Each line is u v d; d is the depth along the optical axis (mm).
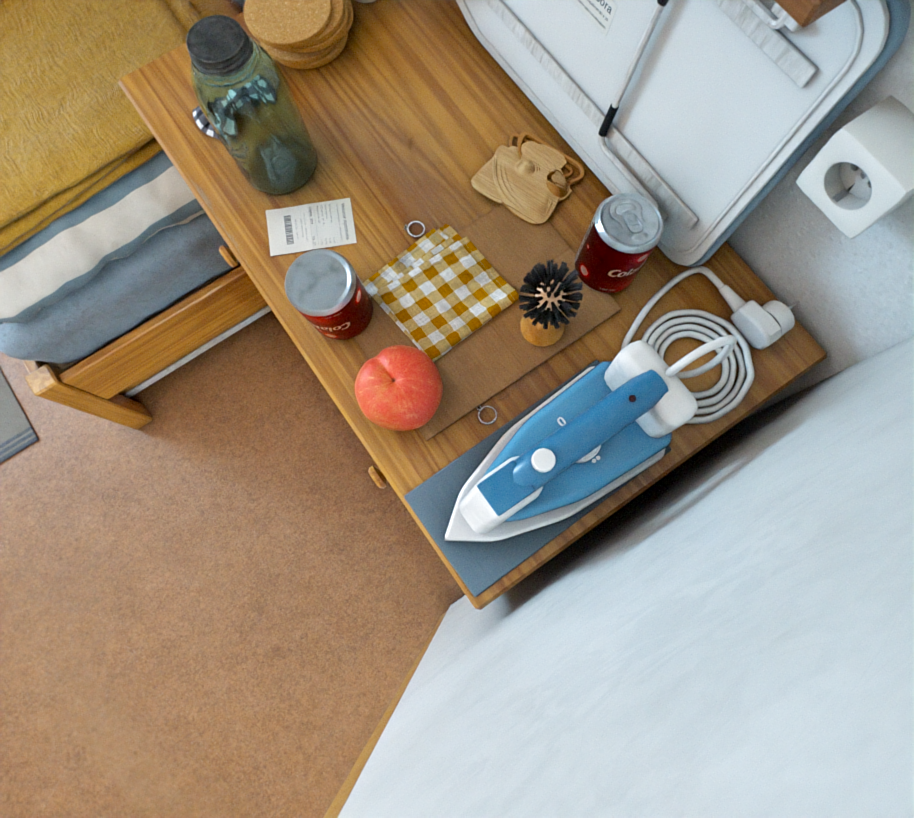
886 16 378
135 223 1013
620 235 556
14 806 1285
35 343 1070
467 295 635
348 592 1387
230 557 1407
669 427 486
